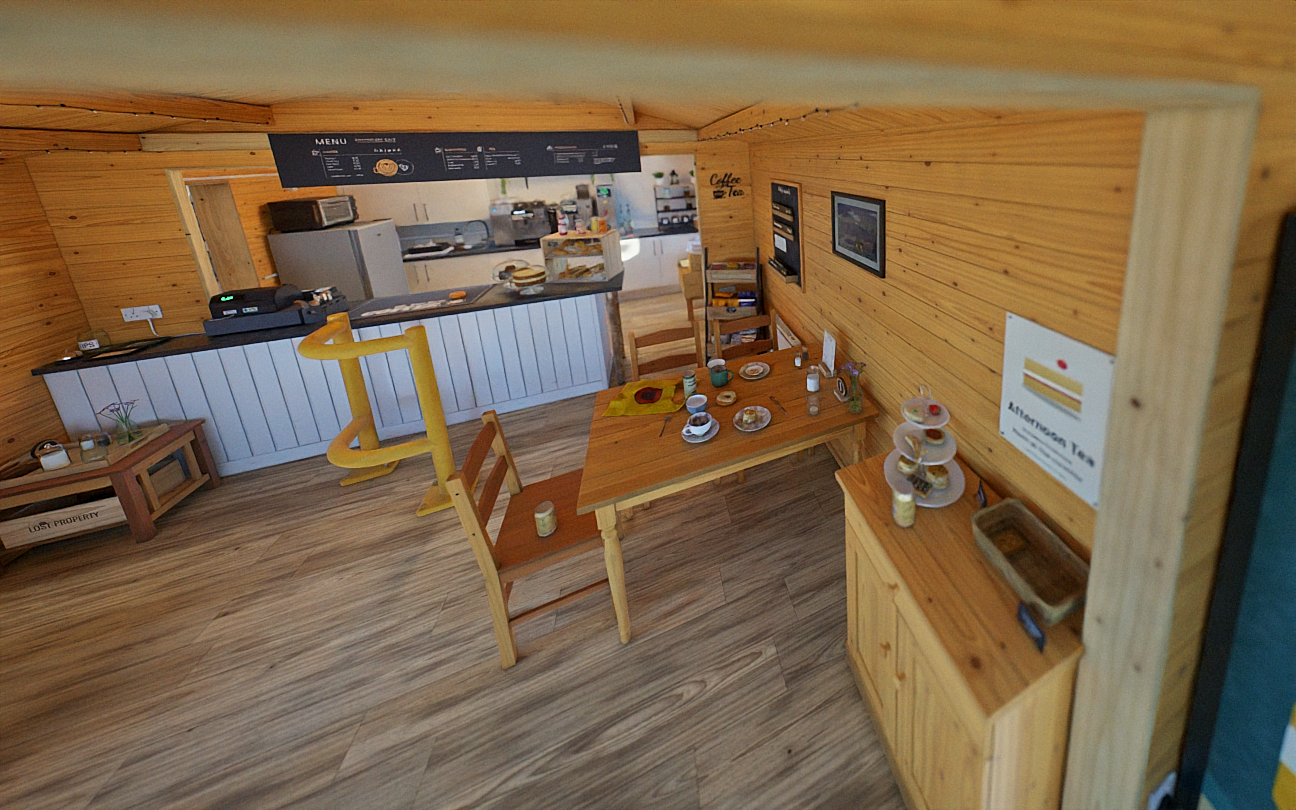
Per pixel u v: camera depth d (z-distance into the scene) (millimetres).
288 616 1702
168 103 1945
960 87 352
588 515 1650
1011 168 1091
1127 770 807
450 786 1228
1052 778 948
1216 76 554
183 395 2361
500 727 1352
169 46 178
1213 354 619
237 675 1510
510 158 2963
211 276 2525
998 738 822
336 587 1813
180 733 1360
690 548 1946
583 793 1207
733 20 297
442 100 2800
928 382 1538
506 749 1301
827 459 2479
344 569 1893
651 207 5717
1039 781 924
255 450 2521
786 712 1368
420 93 297
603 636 1599
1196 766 897
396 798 1207
